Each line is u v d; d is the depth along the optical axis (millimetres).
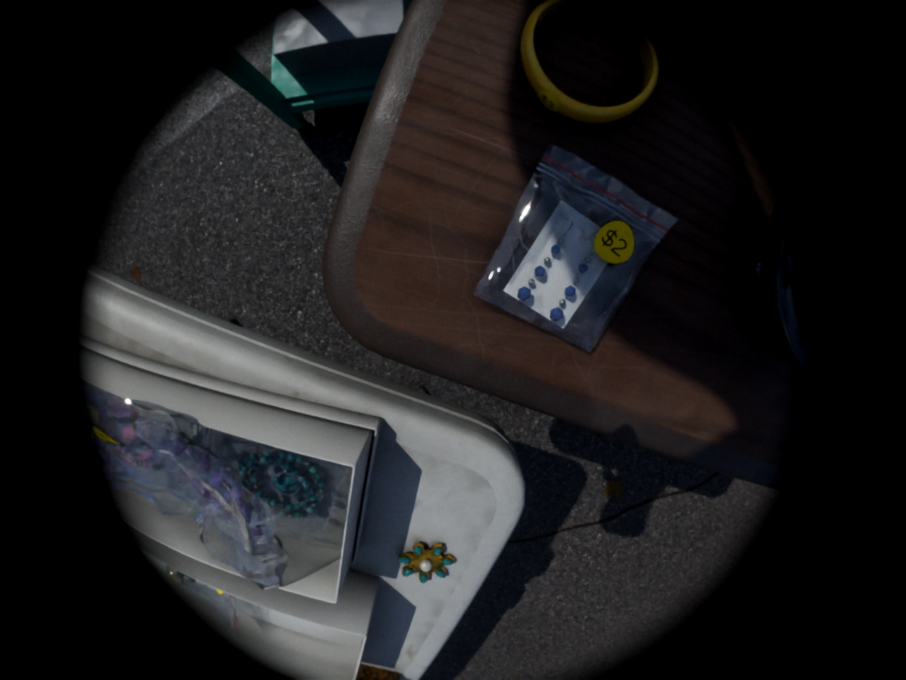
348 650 248
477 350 191
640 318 185
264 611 239
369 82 665
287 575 185
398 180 171
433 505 216
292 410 185
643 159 165
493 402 989
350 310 187
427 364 195
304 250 896
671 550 1120
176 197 863
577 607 1189
